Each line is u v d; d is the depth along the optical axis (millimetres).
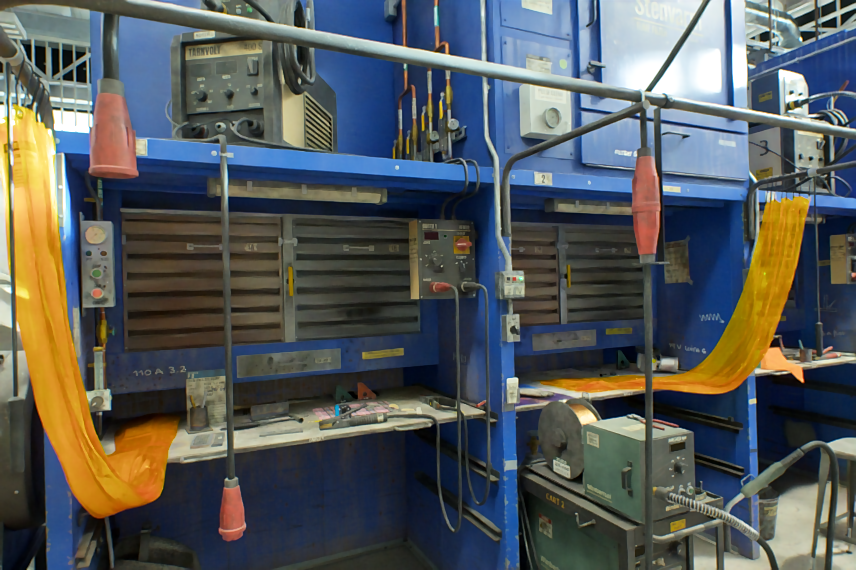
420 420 2050
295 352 2269
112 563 1669
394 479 2957
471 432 2302
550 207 2465
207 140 1646
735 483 2770
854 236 3371
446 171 1975
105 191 1983
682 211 3025
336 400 2384
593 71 2265
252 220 2221
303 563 2734
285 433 1902
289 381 2720
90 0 908
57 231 1461
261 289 2272
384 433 2936
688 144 2507
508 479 2073
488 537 2192
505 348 2076
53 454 1449
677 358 2924
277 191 1917
